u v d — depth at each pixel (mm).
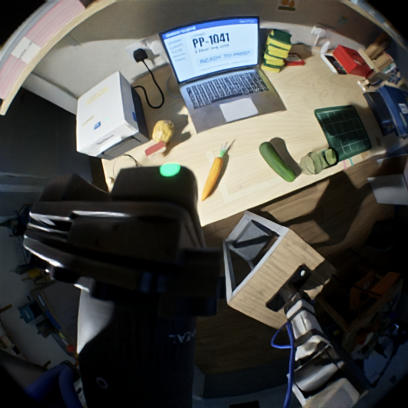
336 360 86
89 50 219
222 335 1438
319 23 215
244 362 1451
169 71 444
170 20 240
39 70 144
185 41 276
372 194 1208
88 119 307
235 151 447
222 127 445
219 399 1525
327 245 1297
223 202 458
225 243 1185
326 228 1290
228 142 447
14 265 576
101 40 209
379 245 1004
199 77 438
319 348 130
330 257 1299
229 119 429
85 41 176
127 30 220
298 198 1300
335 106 399
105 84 299
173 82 446
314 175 431
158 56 390
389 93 286
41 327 497
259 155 442
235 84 418
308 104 414
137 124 380
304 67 399
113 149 406
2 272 406
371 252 1241
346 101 392
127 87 342
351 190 1240
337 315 864
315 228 1300
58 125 950
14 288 477
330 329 892
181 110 451
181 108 450
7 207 552
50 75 198
